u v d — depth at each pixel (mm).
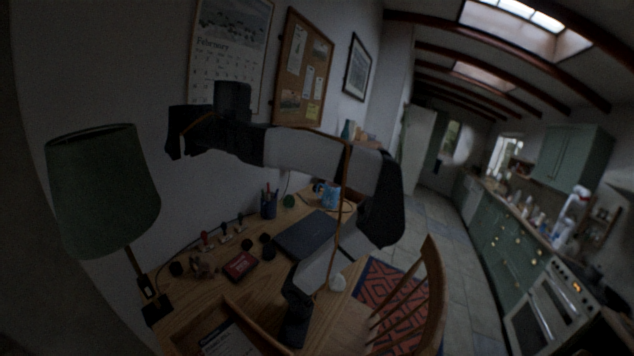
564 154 822
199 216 539
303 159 257
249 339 331
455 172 4211
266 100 651
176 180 425
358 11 968
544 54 626
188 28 287
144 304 285
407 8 1201
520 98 1536
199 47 336
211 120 275
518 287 983
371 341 582
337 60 996
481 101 2642
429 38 1574
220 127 266
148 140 313
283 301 456
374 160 228
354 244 286
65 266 137
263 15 452
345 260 308
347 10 857
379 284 1473
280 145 251
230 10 352
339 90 1165
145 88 261
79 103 132
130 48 189
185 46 305
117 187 146
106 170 127
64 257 137
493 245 1678
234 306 365
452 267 1795
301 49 684
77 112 134
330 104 1124
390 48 1550
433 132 3515
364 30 1159
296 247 633
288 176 950
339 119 1328
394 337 1026
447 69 2118
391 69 1623
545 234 871
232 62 448
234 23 386
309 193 1091
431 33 1450
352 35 1017
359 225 266
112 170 136
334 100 1153
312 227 760
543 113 1359
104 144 120
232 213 688
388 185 223
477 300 1330
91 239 111
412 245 2099
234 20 380
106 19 116
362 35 1162
